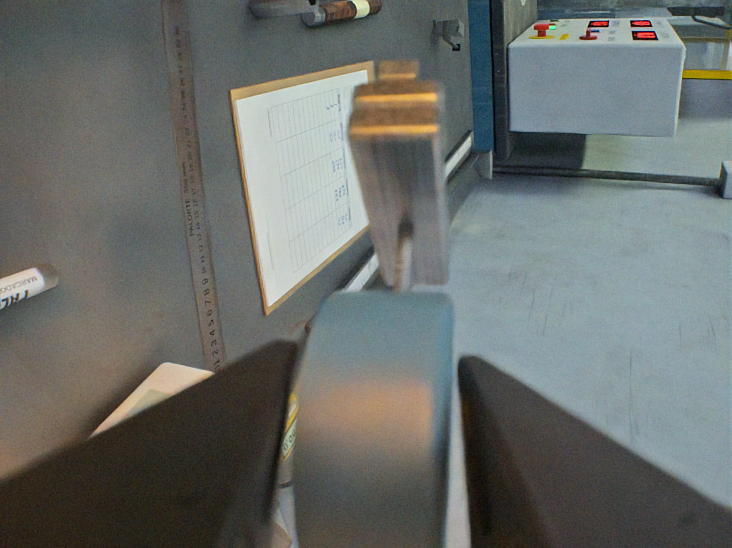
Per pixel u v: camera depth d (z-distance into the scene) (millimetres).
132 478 53
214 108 472
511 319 976
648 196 1361
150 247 422
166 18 405
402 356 83
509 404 79
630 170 1524
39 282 318
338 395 80
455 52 1141
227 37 475
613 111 1273
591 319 948
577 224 1266
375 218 122
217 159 485
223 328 519
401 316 90
